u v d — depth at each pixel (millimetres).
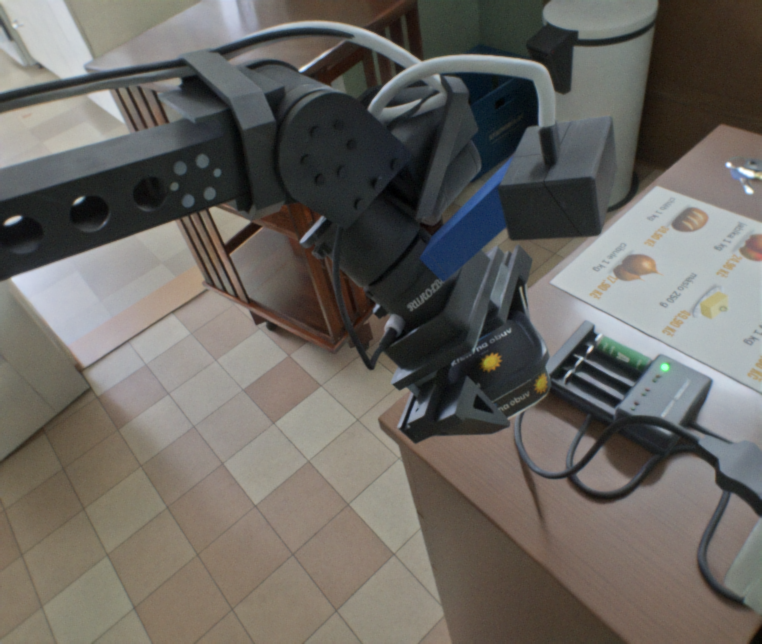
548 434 516
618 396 508
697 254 629
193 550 1391
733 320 563
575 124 315
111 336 1950
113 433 1674
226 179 285
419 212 358
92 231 256
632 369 525
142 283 2125
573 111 1733
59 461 1639
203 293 2029
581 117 1734
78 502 1536
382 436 1516
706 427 496
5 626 1342
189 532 1424
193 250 1638
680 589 416
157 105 1236
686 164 739
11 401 1624
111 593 1353
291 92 285
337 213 320
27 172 247
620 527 452
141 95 1253
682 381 492
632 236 665
